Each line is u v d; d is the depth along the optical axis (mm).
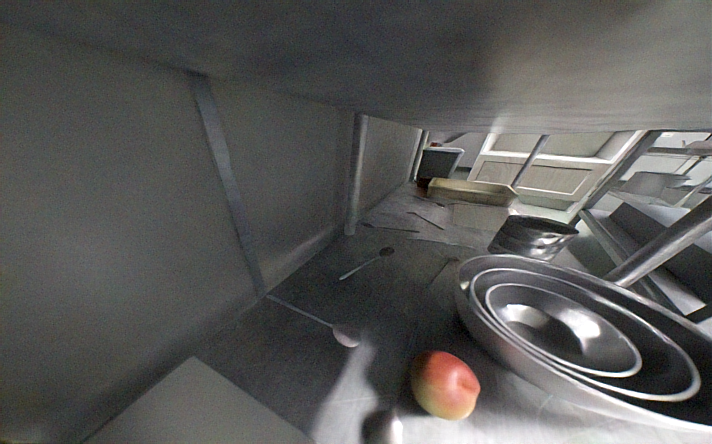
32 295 181
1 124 142
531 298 399
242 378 291
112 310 236
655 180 1617
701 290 463
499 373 311
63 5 79
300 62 132
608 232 789
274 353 326
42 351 198
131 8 79
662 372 260
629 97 191
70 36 107
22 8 82
